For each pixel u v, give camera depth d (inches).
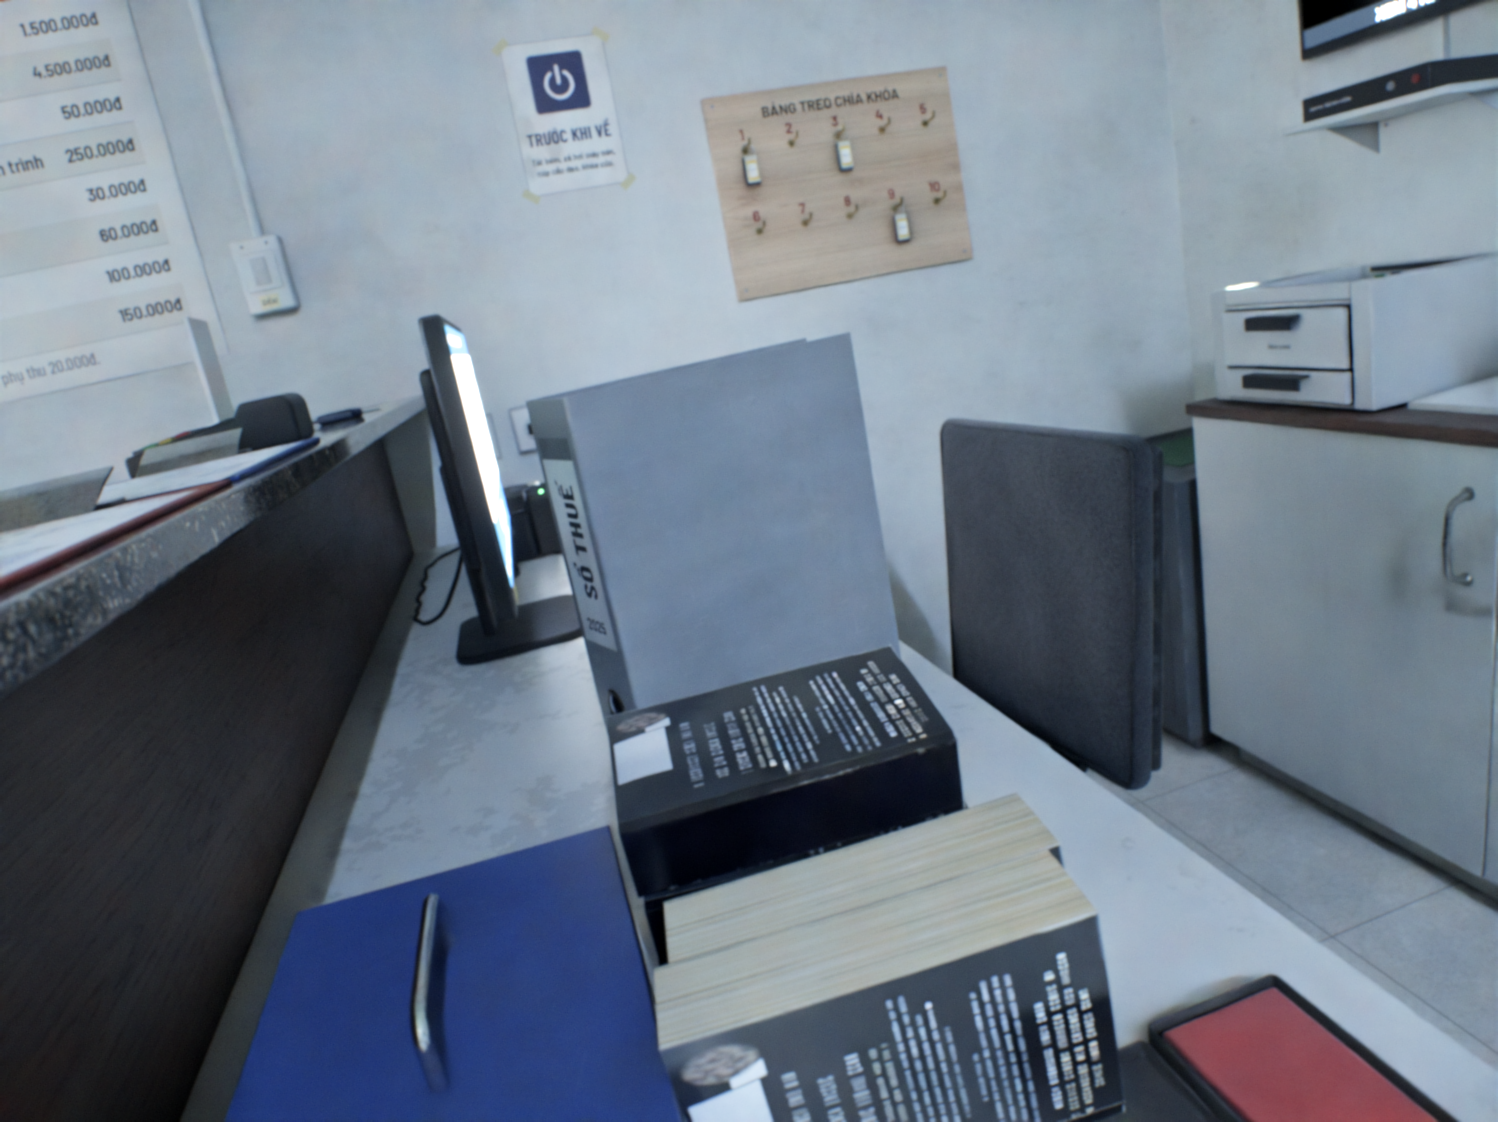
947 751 18.58
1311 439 60.56
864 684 20.91
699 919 16.28
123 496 22.19
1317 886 61.96
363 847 30.14
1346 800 64.91
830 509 33.40
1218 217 84.21
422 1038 14.26
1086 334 89.21
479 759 35.24
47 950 16.72
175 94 67.25
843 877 16.36
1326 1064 15.03
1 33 63.47
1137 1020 17.51
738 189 78.16
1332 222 72.54
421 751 37.01
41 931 16.69
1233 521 69.79
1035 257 86.28
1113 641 43.37
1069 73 83.21
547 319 77.31
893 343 84.83
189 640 27.12
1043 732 50.29
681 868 18.47
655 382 28.73
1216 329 67.96
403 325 74.74
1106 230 87.39
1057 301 87.76
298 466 27.57
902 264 82.91
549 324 77.44
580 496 28.13
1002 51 81.33
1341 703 63.39
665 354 80.24
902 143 80.55
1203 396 92.34
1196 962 18.61
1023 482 47.85
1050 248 86.44
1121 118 85.32
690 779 18.94
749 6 75.58
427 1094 14.44
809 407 32.35
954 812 19.20
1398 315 55.39
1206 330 89.57
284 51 68.37
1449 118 61.16
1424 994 51.48
